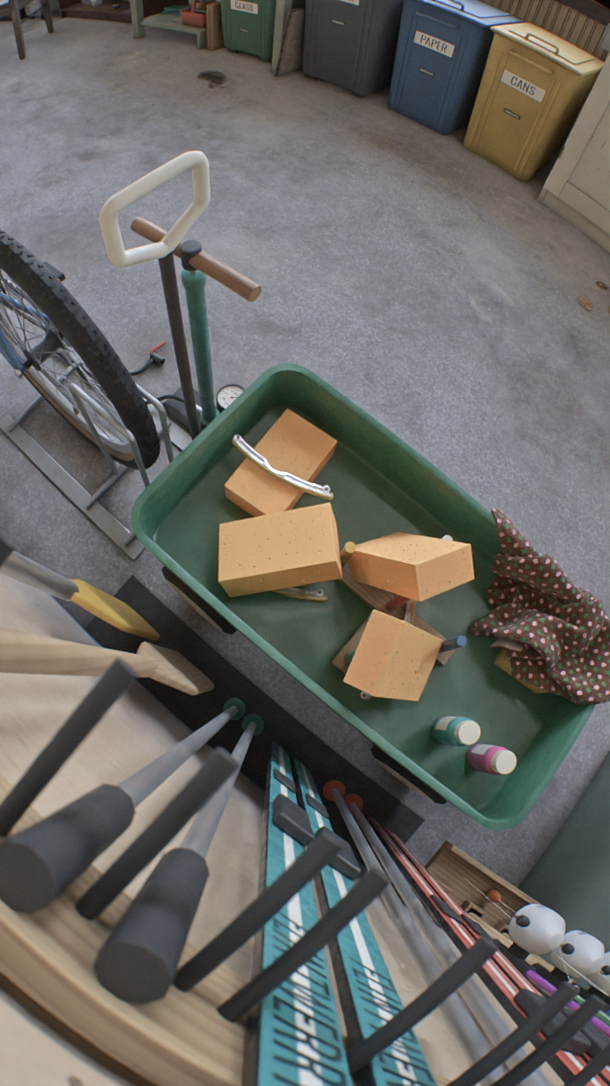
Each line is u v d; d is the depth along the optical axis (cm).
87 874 19.3
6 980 12.2
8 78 182.8
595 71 113.7
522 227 159.1
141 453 94.3
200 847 25.4
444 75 145.2
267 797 56.1
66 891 16.7
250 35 171.7
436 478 90.7
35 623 73.4
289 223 149.2
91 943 14.5
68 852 15.1
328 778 107.8
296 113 170.7
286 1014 15.7
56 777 33.7
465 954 15.8
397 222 153.0
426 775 77.0
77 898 16.8
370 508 101.2
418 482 96.0
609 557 126.2
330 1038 15.3
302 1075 11.9
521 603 92.3
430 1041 28.6
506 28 114.1
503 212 160.6
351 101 177.0
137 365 131.4
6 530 117.6
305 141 164.2
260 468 95.8
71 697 56.3
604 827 92.0
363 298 142.1
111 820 20.1
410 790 108.3
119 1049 11.1
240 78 179.3
